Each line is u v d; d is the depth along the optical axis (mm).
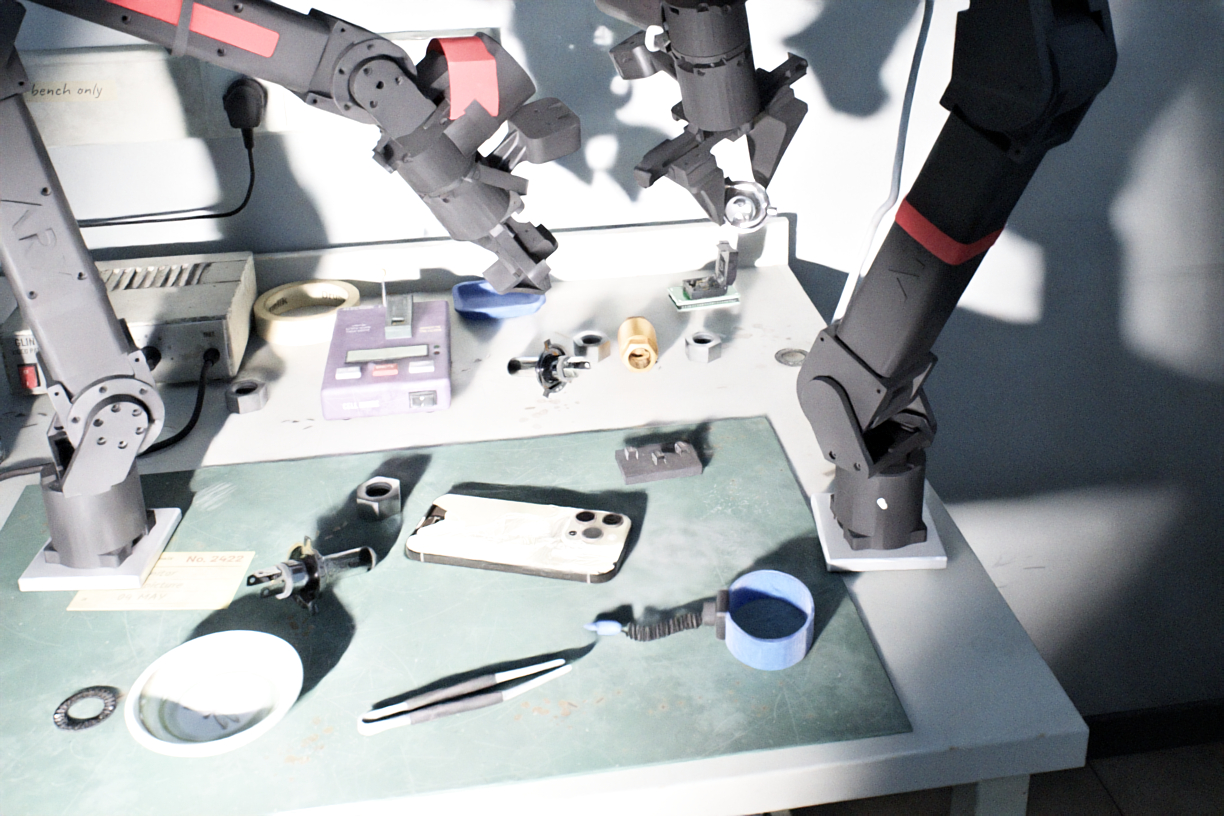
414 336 1108
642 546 870
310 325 1171
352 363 1061
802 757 691
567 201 1319
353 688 742
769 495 927
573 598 818
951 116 717
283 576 792
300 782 674
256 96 1164
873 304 792
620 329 1137
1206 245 1465
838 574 839
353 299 1213
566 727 711
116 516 834
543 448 993
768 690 737
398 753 693
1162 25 1362
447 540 864
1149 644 1657
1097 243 1440
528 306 1217
